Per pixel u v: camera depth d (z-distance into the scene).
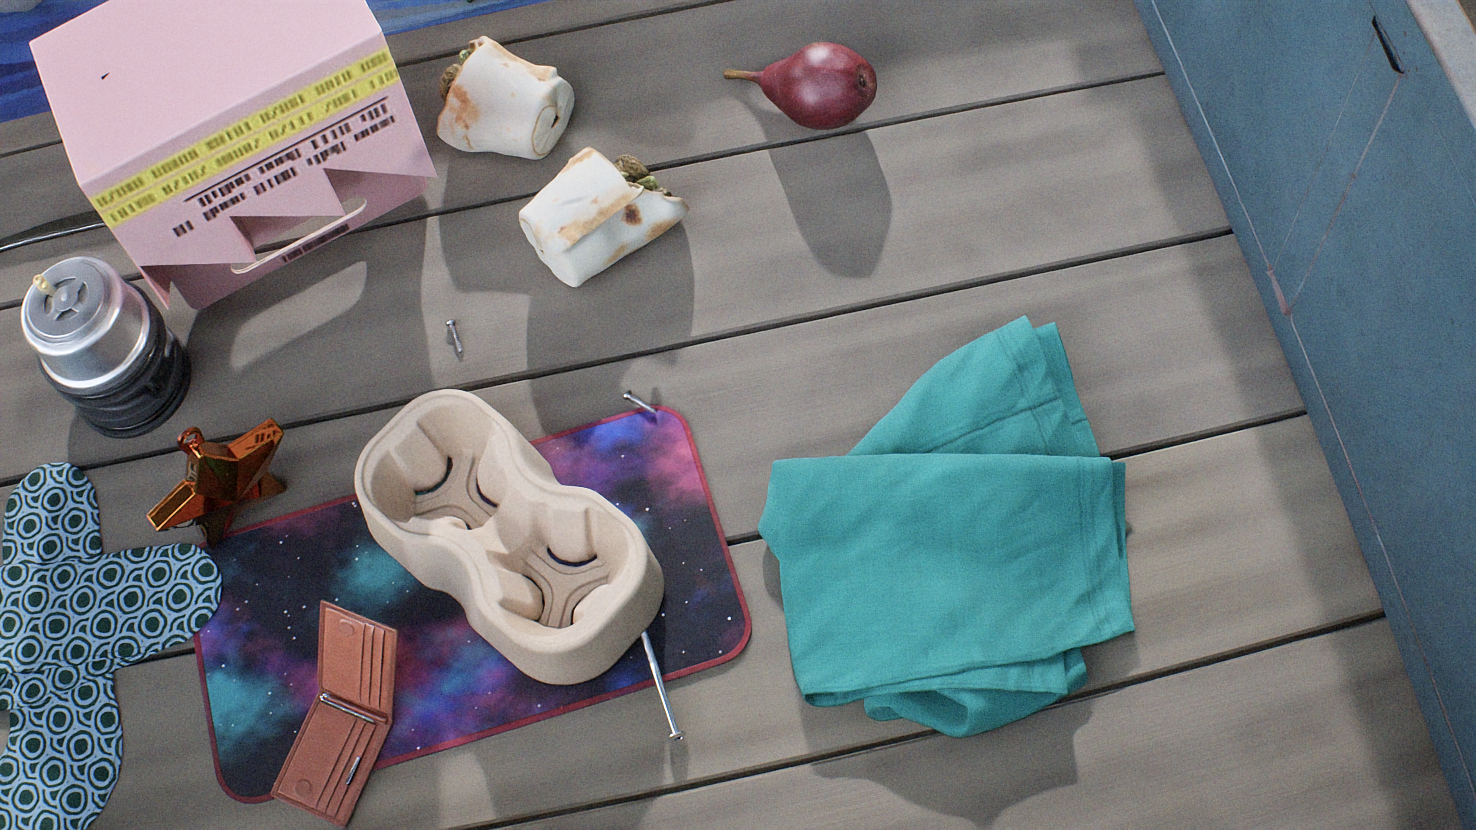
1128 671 0.935
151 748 0.914
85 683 0.933
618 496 0.998
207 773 0.907
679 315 1.069
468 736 0.917
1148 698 0.927
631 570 0.921
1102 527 0.973
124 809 0.894
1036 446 0.995
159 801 0.897
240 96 0.864
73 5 1.233
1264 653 0.939
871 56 1.183
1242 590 0.960
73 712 0.922
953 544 0.955
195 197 0.897
